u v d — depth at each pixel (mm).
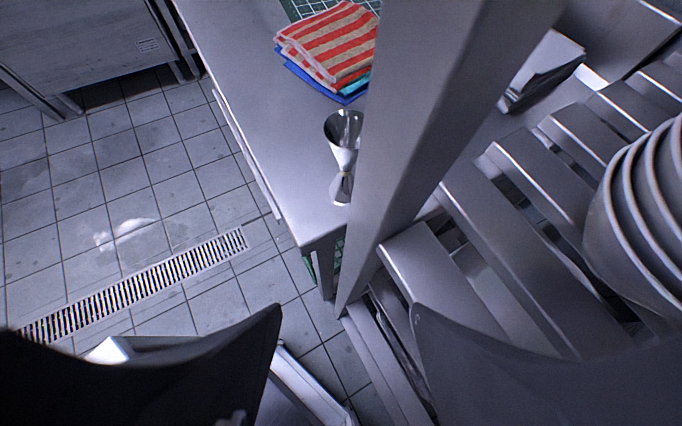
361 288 404
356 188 156
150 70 1596
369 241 180
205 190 1271
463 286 166
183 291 1075
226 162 1343
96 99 1481
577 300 166
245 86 383
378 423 920
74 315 1023
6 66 1111
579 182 203
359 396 950
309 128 356
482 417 72
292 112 366
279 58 412
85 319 1017
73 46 1160
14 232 1146
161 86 1545
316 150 341
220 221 1208
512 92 356
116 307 1039
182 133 1408
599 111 253
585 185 203
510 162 211
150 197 1243
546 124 237
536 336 367
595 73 411
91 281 1075
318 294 1092
